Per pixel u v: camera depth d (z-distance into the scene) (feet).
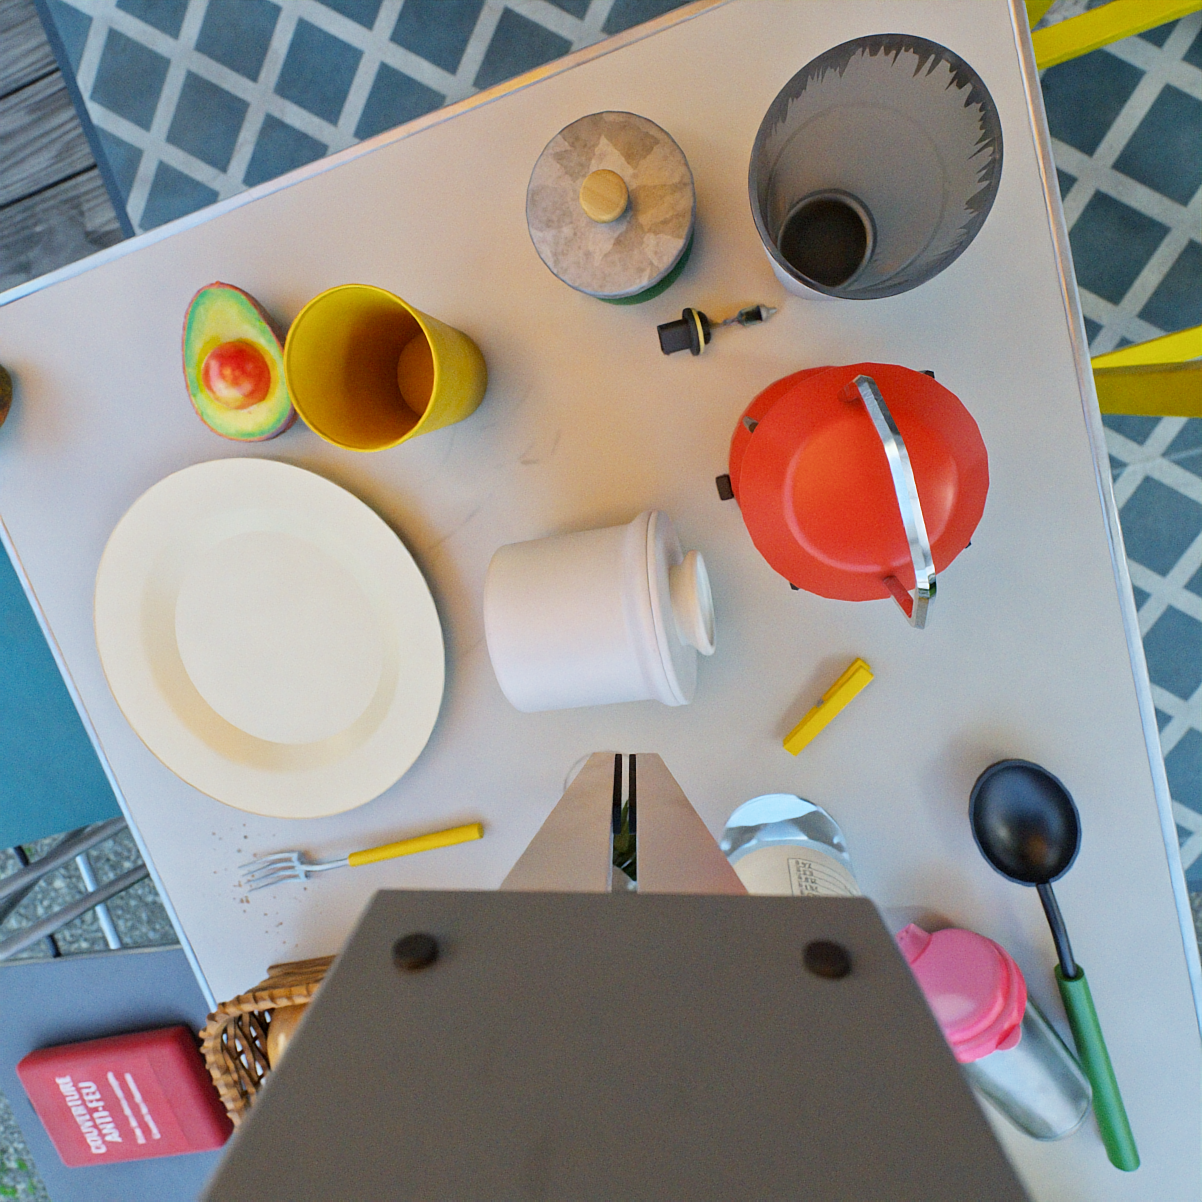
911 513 0.712
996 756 1.537
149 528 1.656
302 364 1.238
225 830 1.874
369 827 1.807
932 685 1.526
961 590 1.476
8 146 3.997
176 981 3.137
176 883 1.934
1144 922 1.566
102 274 1.606
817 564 0.961
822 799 1.615
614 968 0.332
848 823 1.618
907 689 1.535
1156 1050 1.623
